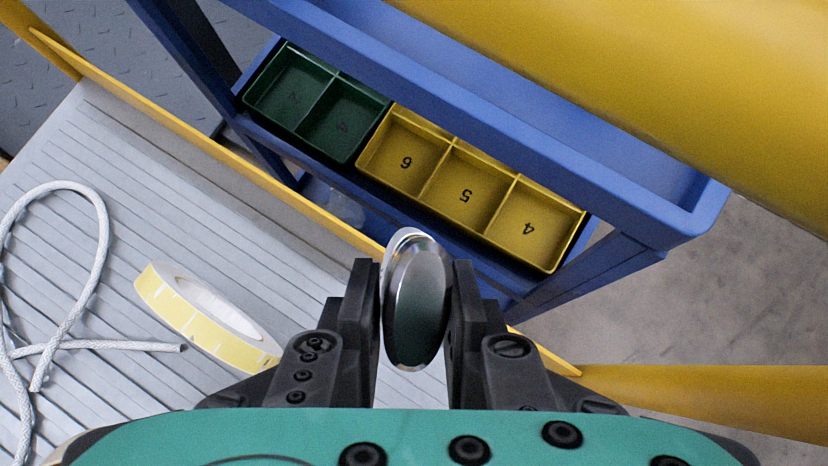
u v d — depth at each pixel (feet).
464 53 1.044
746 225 3.860
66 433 1.421
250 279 1.490
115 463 0.222
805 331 3.669
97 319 1.481
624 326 3.724
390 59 0.936
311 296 1.473
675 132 0.217
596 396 0.324
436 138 2.153
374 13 1.073
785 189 0.209
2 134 4.024
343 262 1.502
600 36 0.206
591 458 0.224
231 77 3.144
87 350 1.461
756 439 3.518
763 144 0.201
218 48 2.904
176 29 1.734
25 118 4.048
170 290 1.092
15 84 4.122
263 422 0.248
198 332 1.077
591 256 1.176
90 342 1.442
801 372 0.508
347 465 0.213
